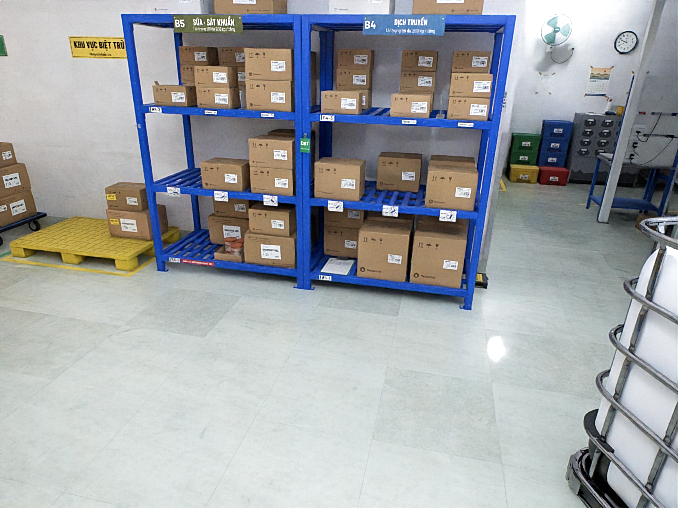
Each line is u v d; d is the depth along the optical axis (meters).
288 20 2.931
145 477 1.979
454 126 2.947
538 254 4.450
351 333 3.072
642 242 4.826
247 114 3.222
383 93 3.679
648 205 5.493
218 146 4.166
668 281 1.482
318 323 3.180
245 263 3.728
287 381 2.595
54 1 4.000
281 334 3.041
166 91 3.344
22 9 4.093
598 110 7.158
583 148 6.990
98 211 4.731
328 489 1.943
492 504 1.894
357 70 3.421
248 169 3.545
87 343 2.896
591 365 2.799
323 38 3.531
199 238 4.464
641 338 1.594
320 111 3.257
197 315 3.244
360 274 3.525
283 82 3.104
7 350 2.809
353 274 3.579
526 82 7.234
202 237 4.254
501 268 4.120
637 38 6.674
